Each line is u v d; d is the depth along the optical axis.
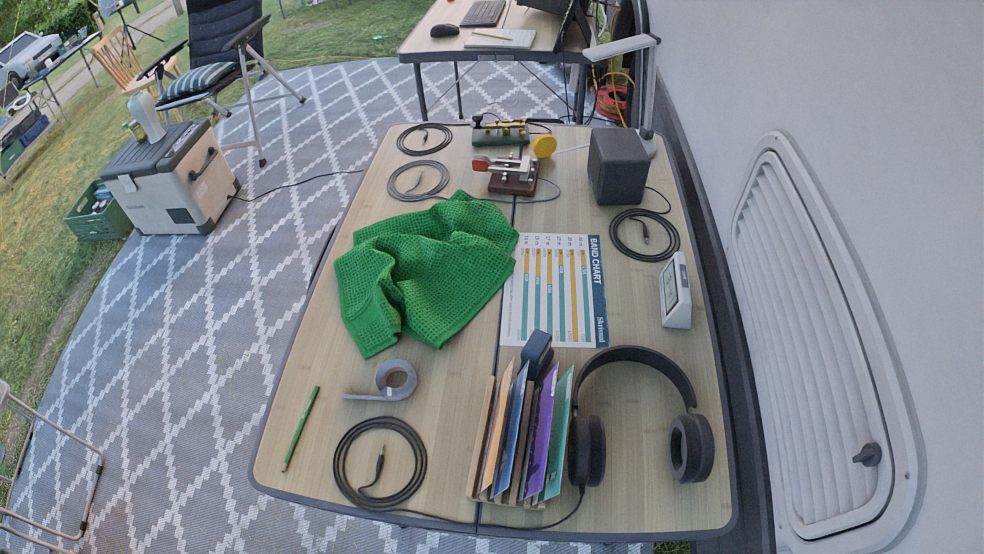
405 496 0.472
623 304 0.629
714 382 0.547
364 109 2.319
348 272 0.664
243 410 1.244
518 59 1.203
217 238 1.732
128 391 1.261
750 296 0.553
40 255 1.773
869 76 0.292
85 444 1.011
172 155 1.441
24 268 1.726
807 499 0.358
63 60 2.695
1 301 1.562
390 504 0.463
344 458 0.497
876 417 0.274
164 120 2.588
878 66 0.276
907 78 0.240
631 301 0.632
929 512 0.197
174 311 1.491
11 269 1.723
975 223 0.187
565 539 0.438
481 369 0.573
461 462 0.498
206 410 1.237
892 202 0.283
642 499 0.461
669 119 0.974
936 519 0.188
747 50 0.555
